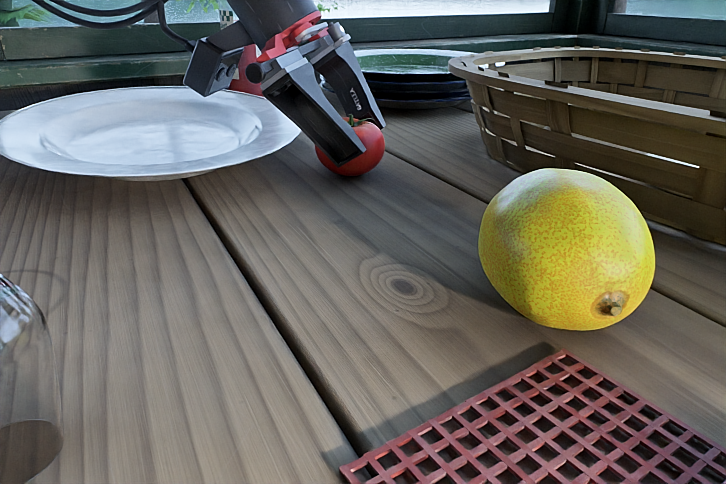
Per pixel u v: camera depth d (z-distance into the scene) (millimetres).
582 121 377
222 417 203
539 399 213
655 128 332
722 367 231
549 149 416
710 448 191
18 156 413
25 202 399
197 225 363
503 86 407
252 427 199
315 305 274
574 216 219
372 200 406
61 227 359
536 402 212
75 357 235
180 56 856
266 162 490
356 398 213
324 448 190
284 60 369
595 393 216
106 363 232
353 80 466
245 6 391
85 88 831
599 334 253
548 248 218
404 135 576
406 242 341
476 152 520
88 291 285
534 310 231
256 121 542
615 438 195
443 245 337
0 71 748
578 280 214
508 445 192
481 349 242
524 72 572
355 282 295
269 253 326
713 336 251
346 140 413
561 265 216
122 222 367
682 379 224
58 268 308
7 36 788
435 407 209
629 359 236
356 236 349
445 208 392
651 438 195
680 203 345
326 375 226
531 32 1235
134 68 825
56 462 184
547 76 589
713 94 521
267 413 205
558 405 207
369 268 310
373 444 192
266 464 184
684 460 186
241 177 452
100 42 845
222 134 550
